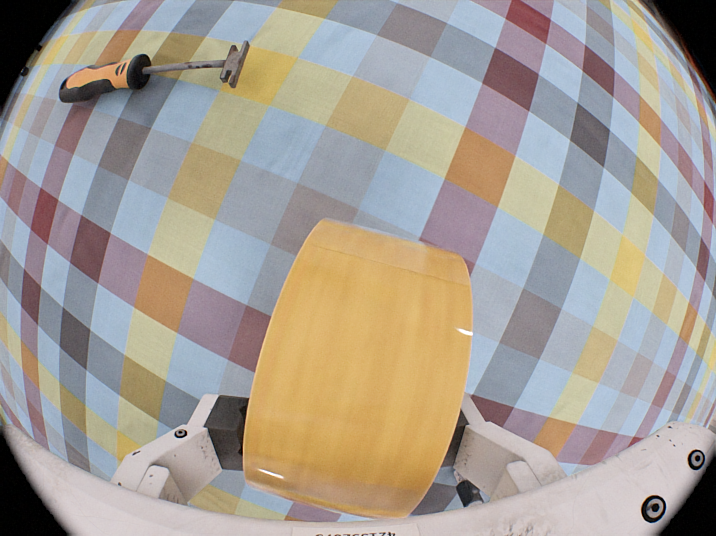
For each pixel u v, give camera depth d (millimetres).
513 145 202
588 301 215
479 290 208
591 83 202
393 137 198
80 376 195
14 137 167
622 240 214
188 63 169
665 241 218
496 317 210
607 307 217
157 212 191
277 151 194
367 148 197
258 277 199
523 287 210
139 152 187
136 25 174
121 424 200
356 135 196
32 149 174
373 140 197
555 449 225
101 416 199
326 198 198
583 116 204
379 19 190
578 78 201
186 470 60
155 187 190
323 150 196
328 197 198
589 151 206
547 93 201
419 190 201
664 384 233
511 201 205
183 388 201
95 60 173
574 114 203
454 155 201
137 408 200
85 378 195
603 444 230
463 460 74
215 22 181
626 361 223
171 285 196
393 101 196
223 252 197
